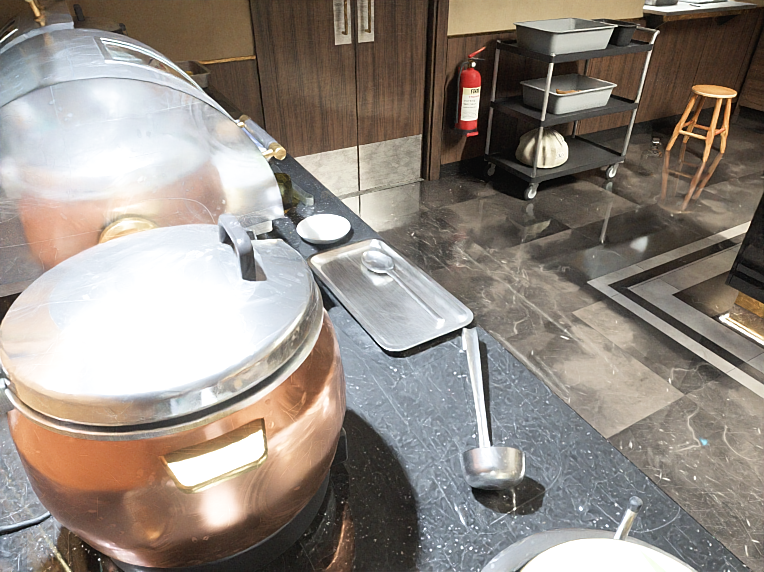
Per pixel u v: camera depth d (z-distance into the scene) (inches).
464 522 25.69
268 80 111.45
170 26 98.63
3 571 23.61
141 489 17.25
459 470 28.14
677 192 139.87
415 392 32.81
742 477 67.93
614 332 92.18
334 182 134.04
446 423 30.79
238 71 107.91
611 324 94.01
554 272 107.92
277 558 24.22
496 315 96.20
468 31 129.13
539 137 124.91
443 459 28.72
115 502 17.51
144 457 17.00
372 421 30.91
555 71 147.76
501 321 94.76
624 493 26.96
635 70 162.76
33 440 17.71
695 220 126.75
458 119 134.70
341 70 120.41
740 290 95.06
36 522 25.46
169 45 100.12
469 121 134.01
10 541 24.79
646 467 69.32
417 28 124.11
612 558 22.40
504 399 32.32
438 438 29.89
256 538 20.89
